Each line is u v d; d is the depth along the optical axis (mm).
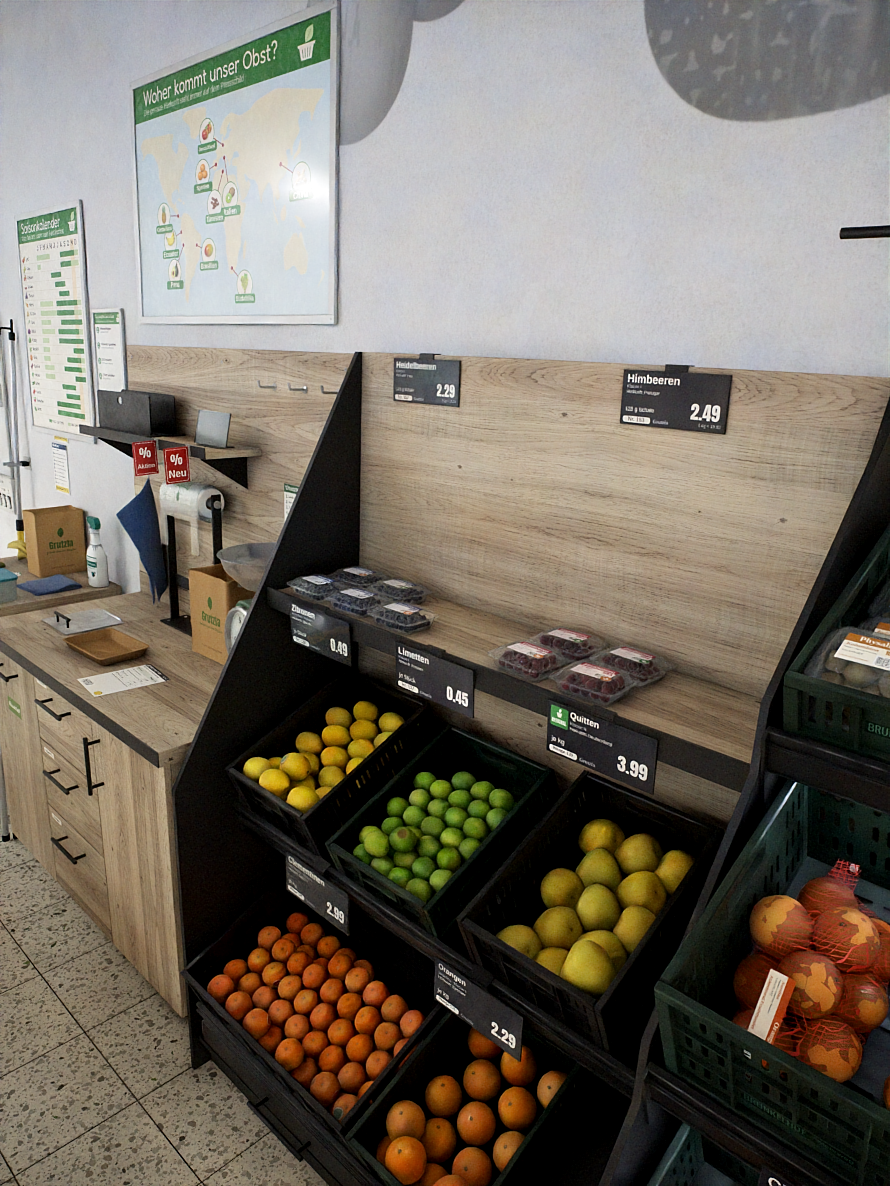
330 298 2077
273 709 2025
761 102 1301
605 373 1534
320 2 1937
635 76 1439
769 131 1303
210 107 2293
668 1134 1115
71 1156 1838
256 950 2026
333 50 1917
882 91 1181
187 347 2571
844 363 1290
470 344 1809
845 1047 902
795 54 1253
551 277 1636
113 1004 2290
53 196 3086
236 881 2058
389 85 1834
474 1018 1466
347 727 2018
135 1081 2047
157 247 2612
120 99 2637
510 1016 1397
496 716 1885
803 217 1292
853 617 1092
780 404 1323
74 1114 1944
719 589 1453
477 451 1784
